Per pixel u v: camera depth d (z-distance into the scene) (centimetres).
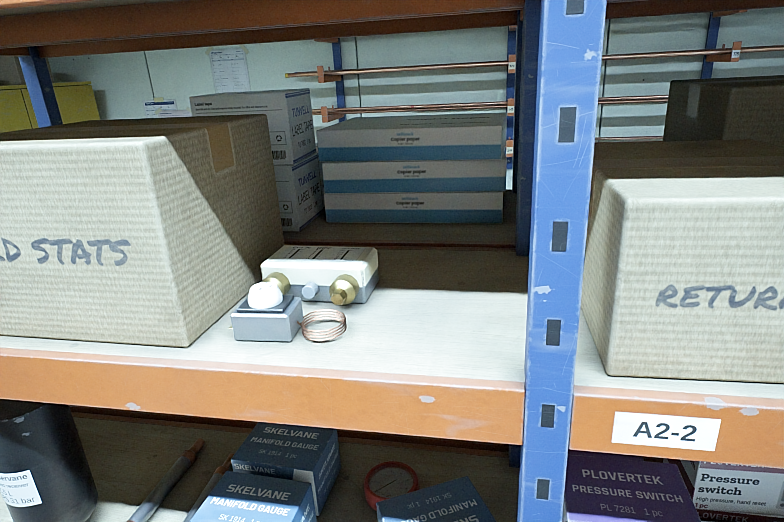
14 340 54.5
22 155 46.5
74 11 71.6
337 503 77.7
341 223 89.2
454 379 43.5
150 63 285.1
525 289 59.7
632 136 248.3
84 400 51.7
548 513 45.2
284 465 73.8
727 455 40.0
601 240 44.9
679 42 233.2
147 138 45.7
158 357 49.6
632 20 233.7
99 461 89.1
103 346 52.3
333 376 44.8
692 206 36.7
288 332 50.4
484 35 247.6
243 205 60.7
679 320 39.8
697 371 41.1
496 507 75.5
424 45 254.4
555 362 39.8
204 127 53.0
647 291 39.4
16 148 46.4
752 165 45.4
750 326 39.1
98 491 82.6
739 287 38.2
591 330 48.6
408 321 53.8
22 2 37.9
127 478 84.9
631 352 41.4
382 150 83.4
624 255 38.7
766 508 61.4
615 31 236.5
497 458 84.7
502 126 78.7
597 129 252.9
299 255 60.7
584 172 34.3
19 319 53.9
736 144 55.6
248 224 62.0
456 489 68.0
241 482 71.1
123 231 47.2
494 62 229.6
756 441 39.1
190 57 279.5
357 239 80.4
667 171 45.1
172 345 51.0
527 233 68.5
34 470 66.7
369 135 83.1
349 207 88.0
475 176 82.3
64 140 47.9
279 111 79.2
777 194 36.3
